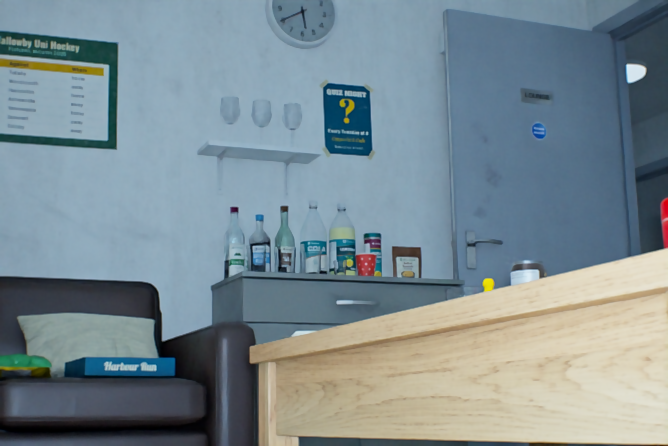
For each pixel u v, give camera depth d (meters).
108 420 2.731
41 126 3.679
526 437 0.946
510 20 4.332
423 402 1.142
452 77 4.170
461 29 4.229
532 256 4.161
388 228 4.133
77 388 2.706
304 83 4.108
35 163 3.650
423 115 4.289
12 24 3.707
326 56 4.167
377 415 1.254
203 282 3.805
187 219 3.825
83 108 3.749
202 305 3.788
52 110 3.705
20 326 3.191
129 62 3.849
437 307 1.073
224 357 2.886
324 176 4.067
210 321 3.788
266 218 3.944
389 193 4.163
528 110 4.283
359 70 4.212
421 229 4.188
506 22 4.322
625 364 0.819
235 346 2.901
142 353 3.139
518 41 4.328
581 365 0.874
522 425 0.954
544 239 4.198
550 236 4.211
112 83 3.807
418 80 4.310
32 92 3.689
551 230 4.219
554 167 4.281
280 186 3.989
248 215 3.918
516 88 4.280
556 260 4.201
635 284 0.776
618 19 4.468
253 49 4.050
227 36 4.018
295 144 4.045
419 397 1.152
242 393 2.884
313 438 3.429
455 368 1.079
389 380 1.227
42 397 2.668
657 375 0.782
